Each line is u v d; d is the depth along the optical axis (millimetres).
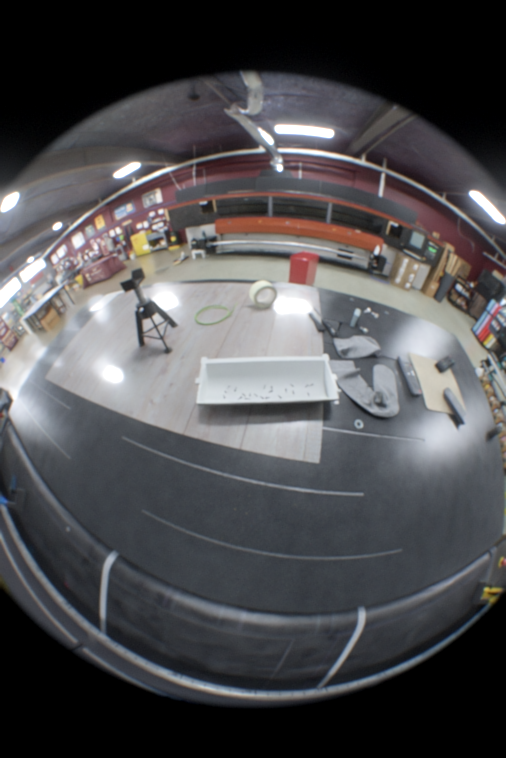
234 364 469
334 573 226
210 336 612
